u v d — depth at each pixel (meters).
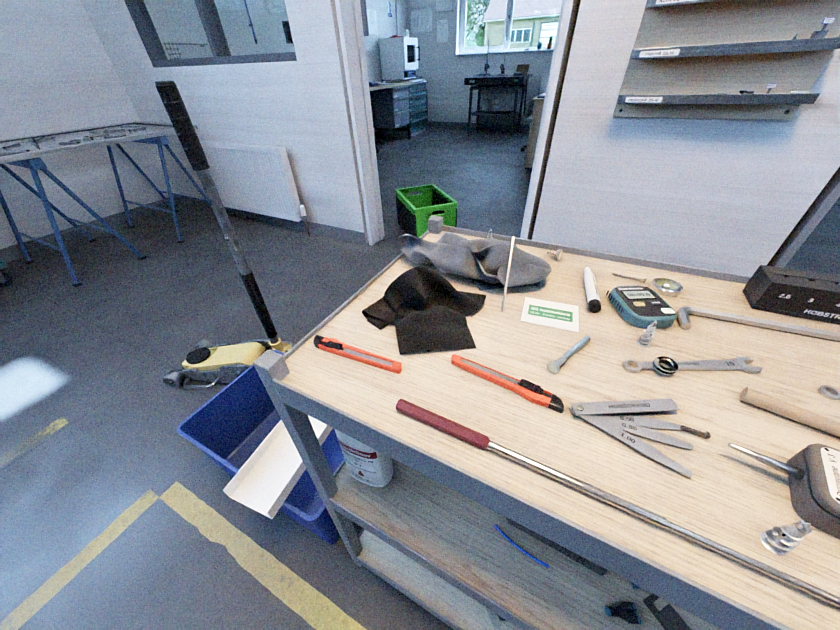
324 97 2.018
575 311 0.464
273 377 0.371
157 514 1.058
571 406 0.341
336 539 0.960
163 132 2.384
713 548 0.236
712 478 0.280
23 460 1.227
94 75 2.690
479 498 0.292
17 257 2.579
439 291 0.484
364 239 2.527
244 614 0.857
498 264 0.511
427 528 0.538
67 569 0.952
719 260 1.540
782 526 0.233
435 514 0.554
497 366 0.389
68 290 2.178
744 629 0.216
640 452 0.300
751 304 0.456
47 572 0.949
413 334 0.415
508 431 0.321
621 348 0.405
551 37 5.214
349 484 0.599
